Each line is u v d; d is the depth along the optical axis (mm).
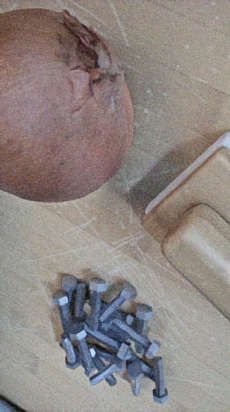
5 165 183
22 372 382
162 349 302
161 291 281
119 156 199
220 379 292
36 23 181
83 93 177
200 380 300
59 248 301
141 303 292
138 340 285
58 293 306
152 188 251
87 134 181
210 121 220
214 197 211
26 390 391
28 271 324
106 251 285
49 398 382
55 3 227
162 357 306
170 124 229
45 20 184
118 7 215
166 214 226
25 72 172
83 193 202
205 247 195
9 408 399
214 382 296
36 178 185
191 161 234
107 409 356
